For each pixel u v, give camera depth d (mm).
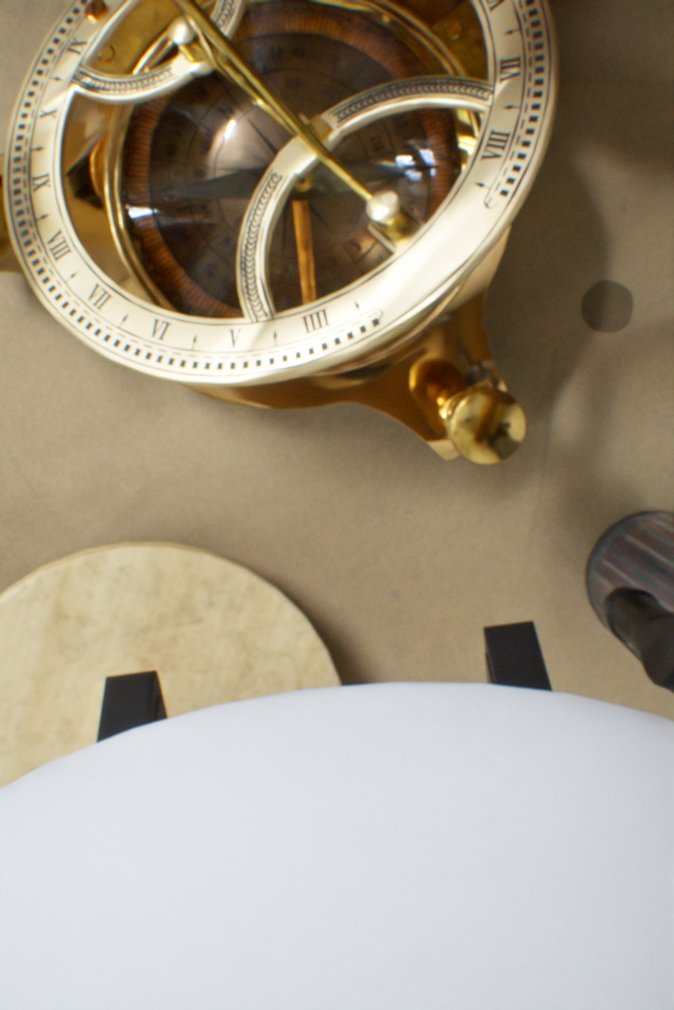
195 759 101
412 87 276
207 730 105
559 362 368
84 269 287
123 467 355
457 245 264
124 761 104
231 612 353
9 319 345
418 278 264
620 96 359
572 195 361
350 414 362
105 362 350
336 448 363
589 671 384
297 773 98
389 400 349
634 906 88
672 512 380
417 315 263
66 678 349
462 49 335
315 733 102
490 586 376
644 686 388
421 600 373
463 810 94
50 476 353
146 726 110
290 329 269
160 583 348
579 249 364
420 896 88
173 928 88
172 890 91
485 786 96
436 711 104
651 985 83
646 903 89
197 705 355
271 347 269
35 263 290
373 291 266
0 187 308
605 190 362
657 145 362
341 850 91
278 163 280
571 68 356
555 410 370
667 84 360
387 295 265
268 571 366
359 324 265
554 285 365
